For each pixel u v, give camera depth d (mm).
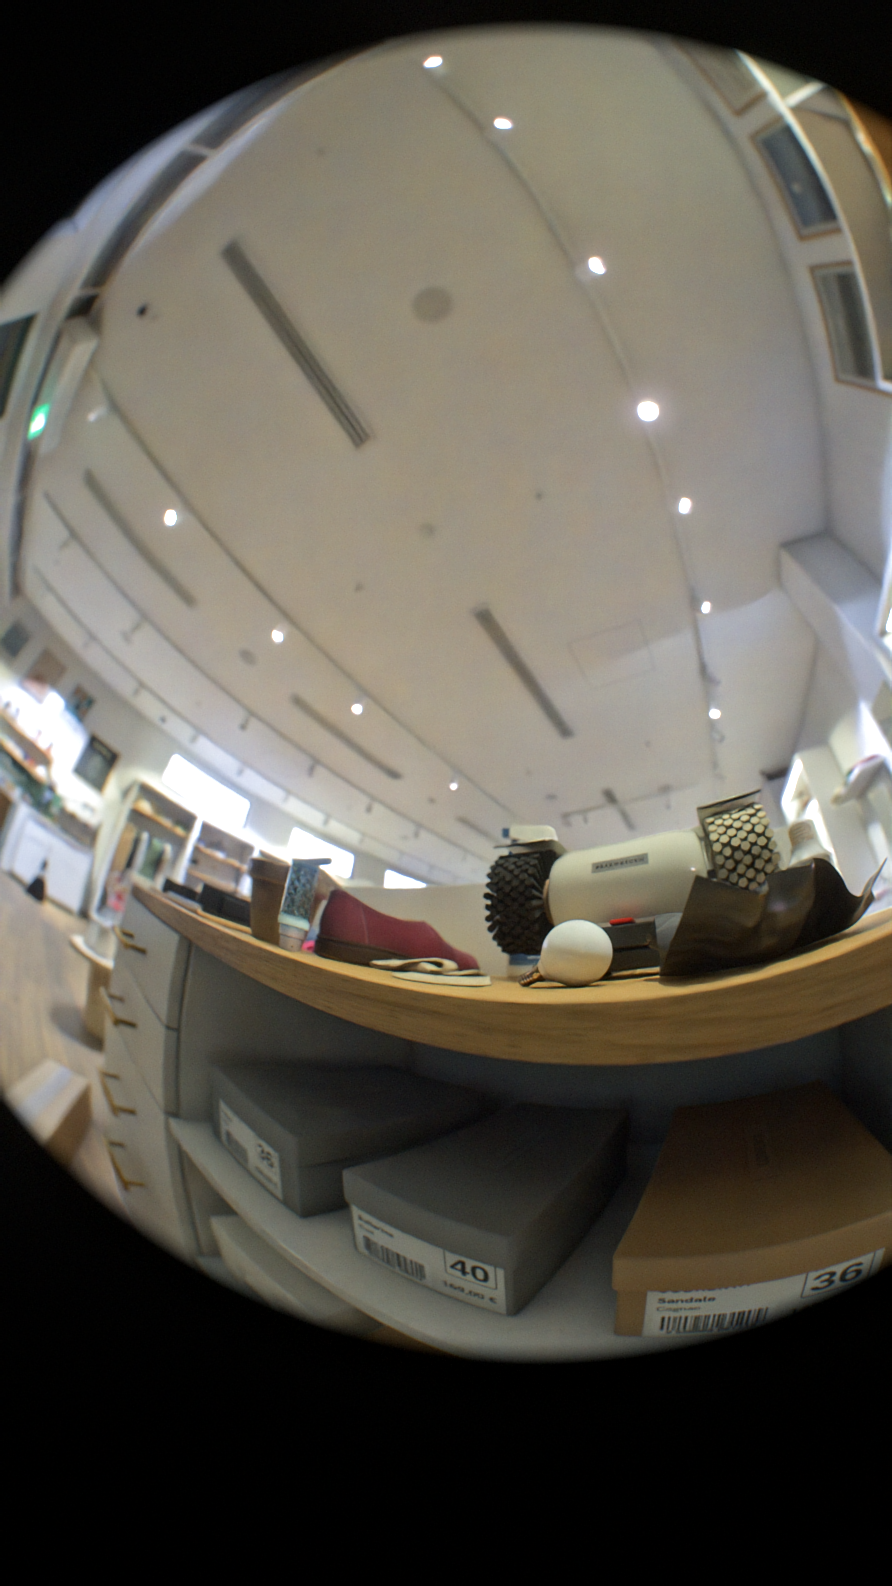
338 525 2123
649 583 2538
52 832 1627
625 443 1808
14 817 917
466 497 2060
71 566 1760
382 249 869
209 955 266
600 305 1188
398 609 2675
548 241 925
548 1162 145
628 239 888
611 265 1021
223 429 1456
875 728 2165
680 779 4754
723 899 151
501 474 1959
